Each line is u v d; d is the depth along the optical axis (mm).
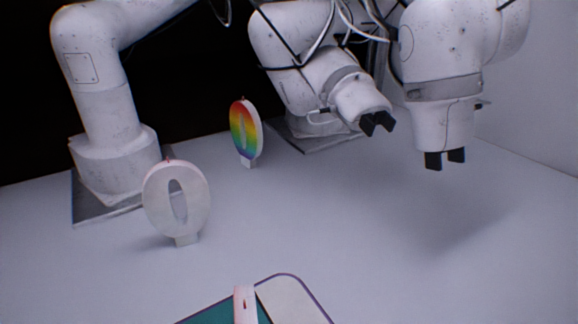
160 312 355
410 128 746
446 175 577
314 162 623
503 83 626
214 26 5197
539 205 501
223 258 420
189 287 382
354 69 438
